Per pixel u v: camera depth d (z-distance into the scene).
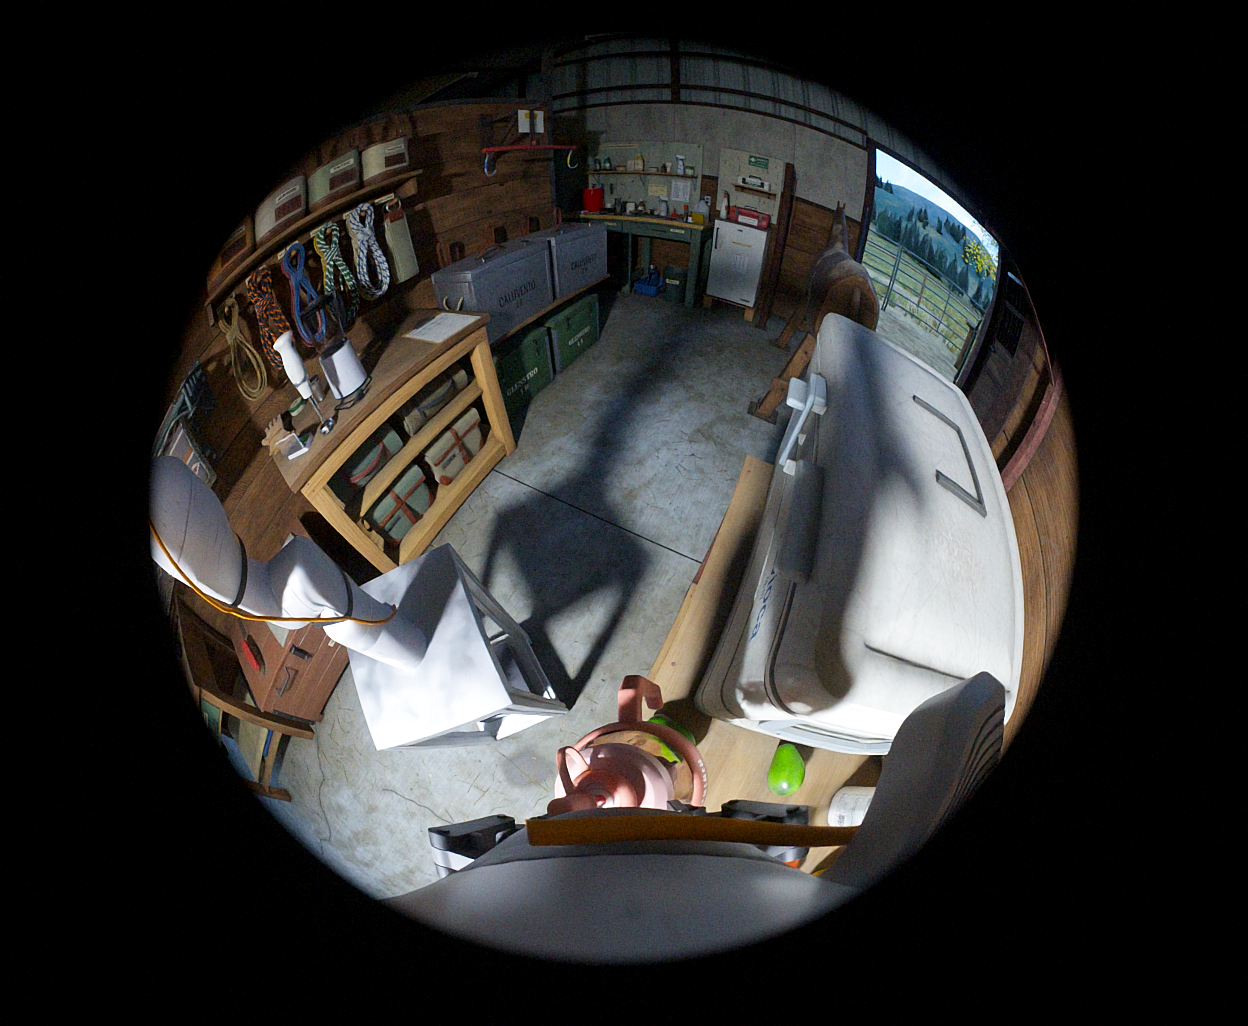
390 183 0.607
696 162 2.050
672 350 2.451
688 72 0.964
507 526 1.543
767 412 1.968
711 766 0.370
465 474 1.591
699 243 2.422
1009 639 0.108
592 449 1.823
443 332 1.105
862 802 0.222
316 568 0.267
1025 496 0.246
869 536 0.184
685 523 1.553
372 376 0.967
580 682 1.146
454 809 0.779
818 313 1.308
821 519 0.216
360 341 1.135
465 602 0.560
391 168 0.549
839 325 0.393
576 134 2.108
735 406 2.058
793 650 0.165
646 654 1.211
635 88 1.362
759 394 2.149
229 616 0.677
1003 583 0.142
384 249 0.969
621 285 3.367
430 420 1.335
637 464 1.760
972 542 0.173
